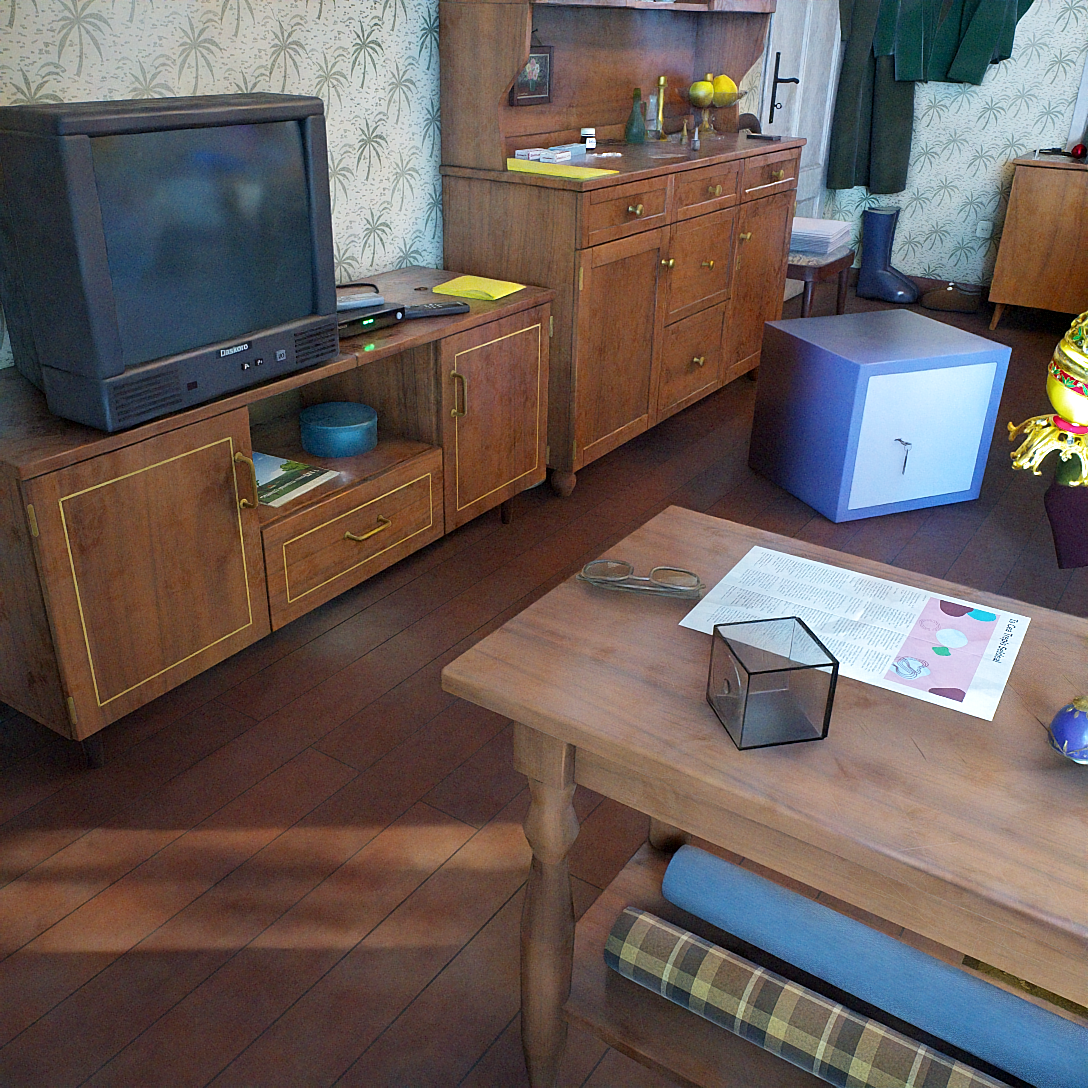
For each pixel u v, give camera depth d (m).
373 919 1.598
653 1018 1.167
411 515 2.362
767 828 0.922
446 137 2.763
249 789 1.856
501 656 0.999
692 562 1.182
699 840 1.769
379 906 1.622
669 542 1.225
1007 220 4.552
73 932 1.562
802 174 4.902
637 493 3.050
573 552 2.705
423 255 2.855
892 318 3.130
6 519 1.622
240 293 1.781
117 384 1.615
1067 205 4.407
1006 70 4.783
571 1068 1.380
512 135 3.006
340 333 2.136
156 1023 1.426
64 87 1.912
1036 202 4.466
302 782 1.877
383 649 2.273
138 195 1.572
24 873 1.665
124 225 1.566
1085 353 0.671
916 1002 1.142
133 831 1.755
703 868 1.285
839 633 1.051
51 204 1.499
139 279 1.610
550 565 2.638
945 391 2.849
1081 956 0.721
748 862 1.726
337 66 2.431
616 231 2.783
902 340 2.915
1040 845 0.786
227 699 2.096
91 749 1.872
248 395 1.858
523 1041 1.215
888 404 2.791
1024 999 1.131
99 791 1.842
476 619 2.395
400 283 2.617
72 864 1.685
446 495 2.454
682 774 0.861
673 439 3.448
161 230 1.619
